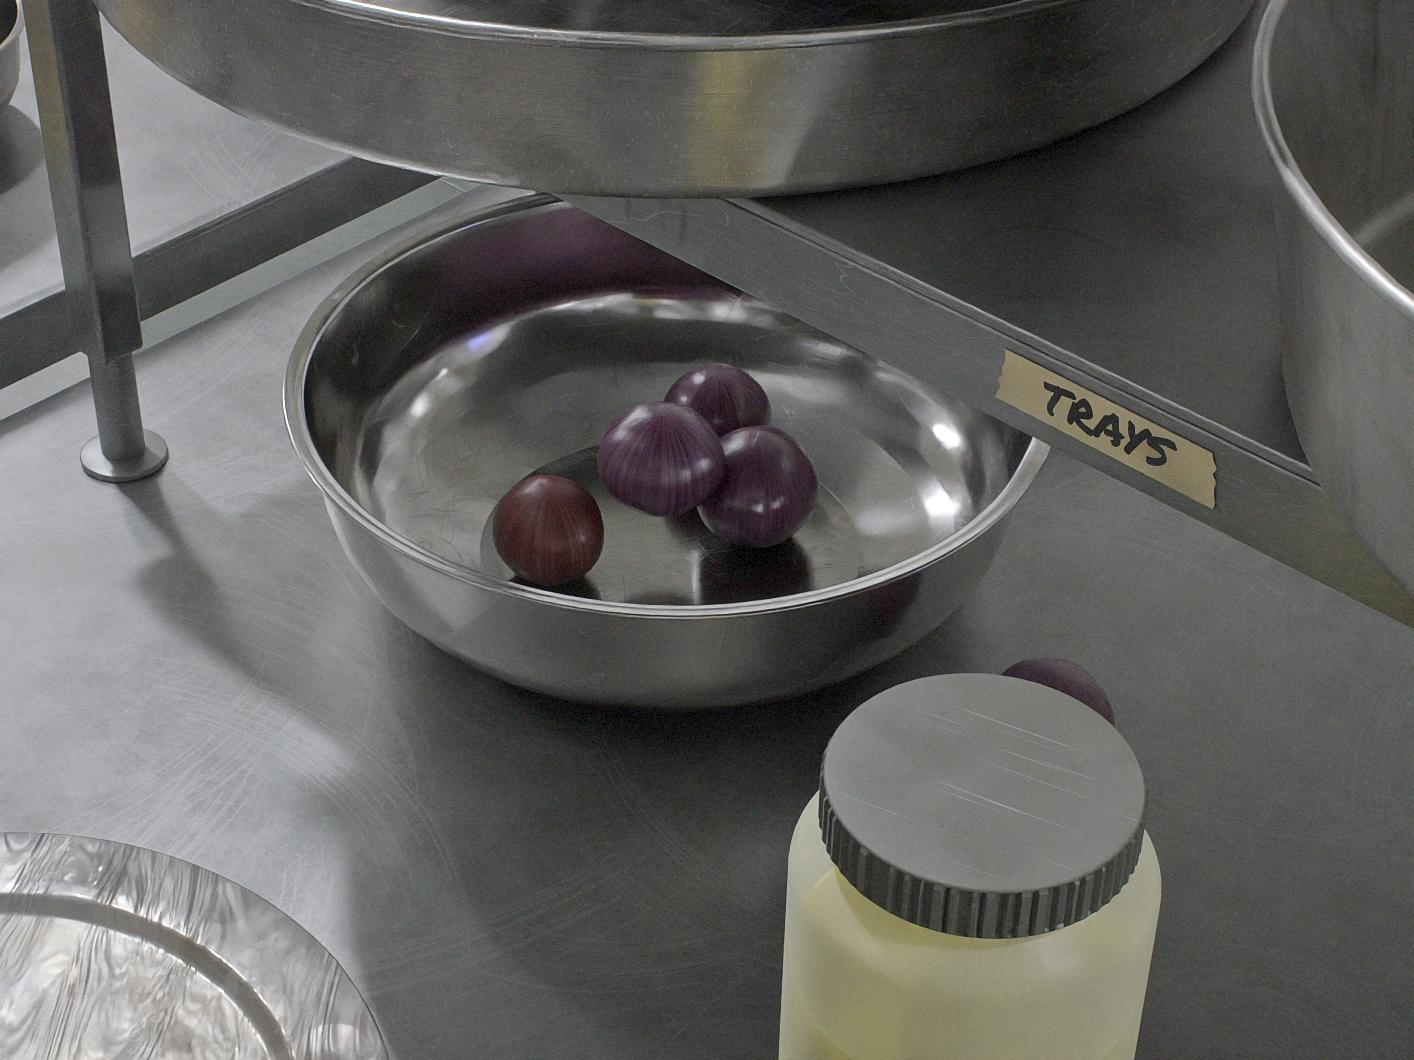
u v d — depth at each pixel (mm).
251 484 1456
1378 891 1220
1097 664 1347
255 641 1349
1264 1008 1162
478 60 916
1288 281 799
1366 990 1171
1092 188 970
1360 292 730
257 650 1343
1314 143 891
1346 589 844
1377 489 763
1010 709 785
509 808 1254
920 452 1457
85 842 1004
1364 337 737
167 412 1509
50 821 1242
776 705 1316
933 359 929
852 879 750
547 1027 1146
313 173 1648
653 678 1234
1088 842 741
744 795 1264
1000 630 1366
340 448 1400
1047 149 993
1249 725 1311
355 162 1670
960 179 974
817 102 926
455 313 1479
